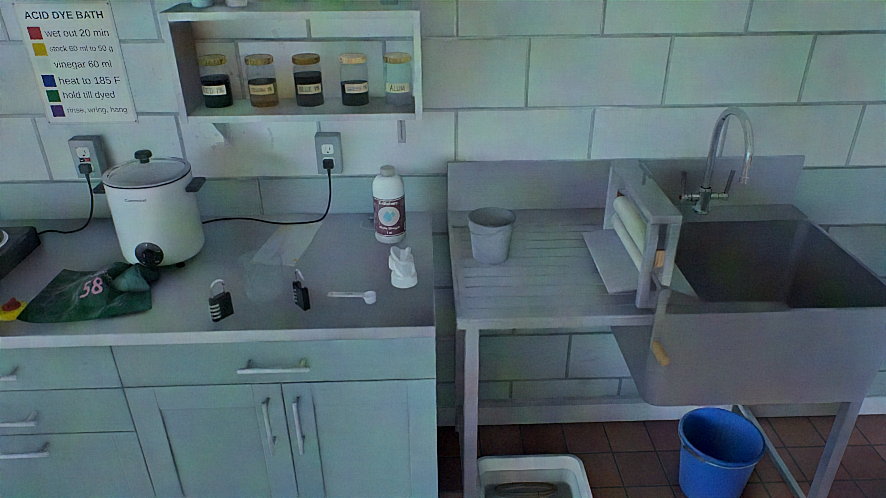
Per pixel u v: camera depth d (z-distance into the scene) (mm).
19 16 1783
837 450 1847
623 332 1889
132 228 1704
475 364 1660
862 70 1942
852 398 1738
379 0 1802
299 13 1649
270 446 1667
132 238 1720
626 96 1953
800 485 2270
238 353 1580
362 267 1778
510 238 1799
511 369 2422
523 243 1912
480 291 1684
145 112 1925
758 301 2144
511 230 1778
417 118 1785
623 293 1668
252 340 1537
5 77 1863
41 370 1583
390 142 1994
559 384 2463
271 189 2052
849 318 1600
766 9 1850
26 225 2013
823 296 1938
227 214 2087
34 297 1655
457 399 2391
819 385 1710
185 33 1765
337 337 1542
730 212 2069
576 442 2450
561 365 2421
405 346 1588
